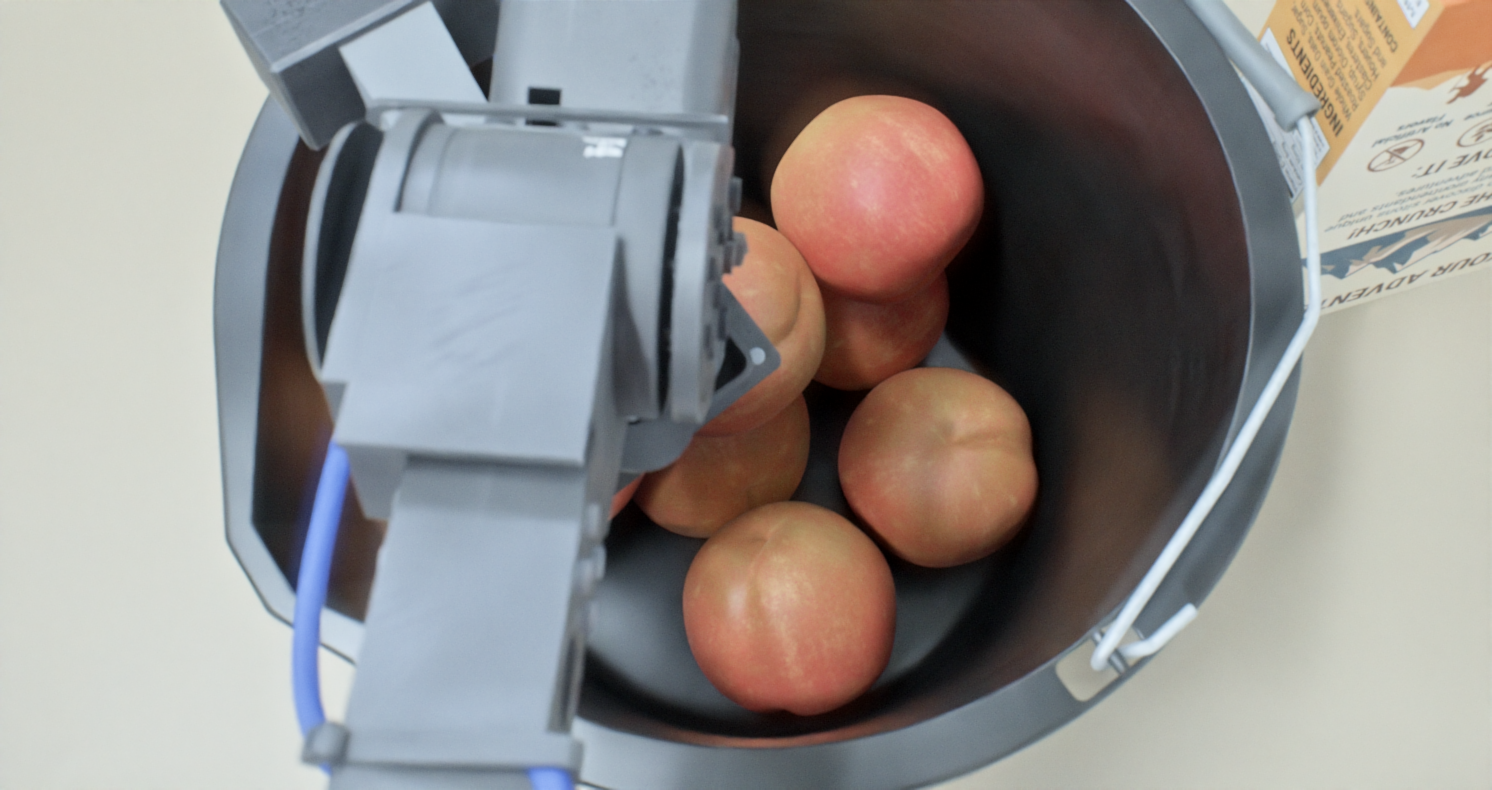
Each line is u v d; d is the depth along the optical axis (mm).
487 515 289
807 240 643
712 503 678
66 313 797
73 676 724
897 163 631
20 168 830
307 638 345
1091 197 632
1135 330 614
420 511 289
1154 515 526
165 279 805
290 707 718
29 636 731
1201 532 484
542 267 306
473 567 282
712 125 377
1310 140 541
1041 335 708
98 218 819
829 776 454
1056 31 601
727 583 643
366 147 346
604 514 323
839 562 645
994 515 676
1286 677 725
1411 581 743
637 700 700
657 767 455
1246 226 527
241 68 856
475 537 286
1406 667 727
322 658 727
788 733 688
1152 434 576
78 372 784
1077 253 656
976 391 691
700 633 649
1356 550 749
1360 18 569
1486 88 591
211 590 740
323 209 319
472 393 292
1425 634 733
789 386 618
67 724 715
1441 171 658
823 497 743
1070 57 603
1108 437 630
